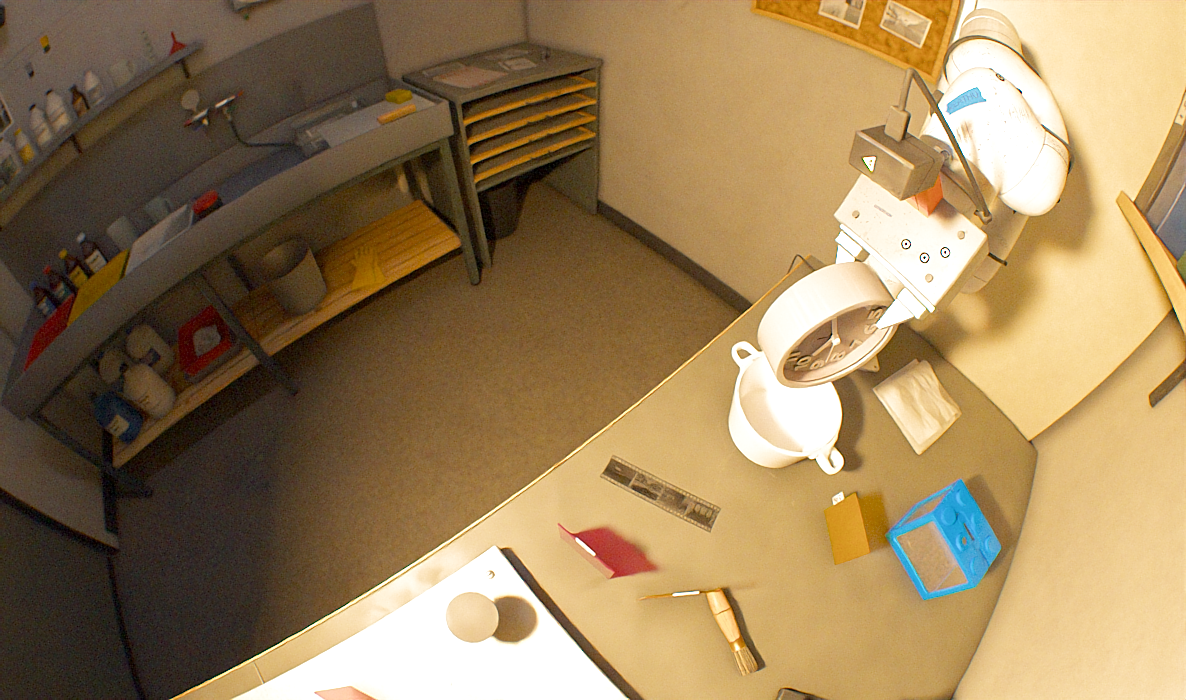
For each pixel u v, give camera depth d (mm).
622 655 359
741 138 1338
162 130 1016
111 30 594
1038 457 420
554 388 1616
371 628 353
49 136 570
